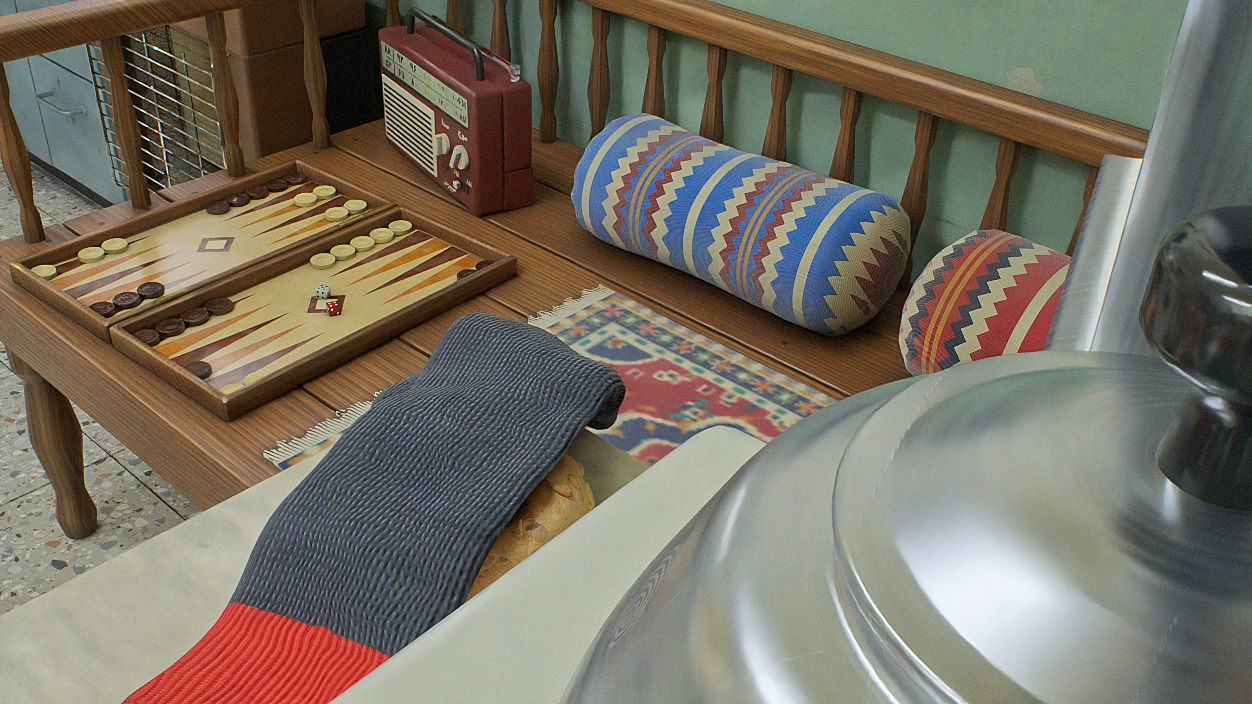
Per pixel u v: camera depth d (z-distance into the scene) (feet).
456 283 4.499
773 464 0.546
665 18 4.963
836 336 4.441
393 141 5.649
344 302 4.485
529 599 0.992
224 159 5.918
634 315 4.480
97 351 4.197
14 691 1.154
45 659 1.188
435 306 4.437
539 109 5.962
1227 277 0.382
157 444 4.133
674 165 4.566
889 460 0.494
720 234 4.397
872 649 0.439
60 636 1.214
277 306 4.445
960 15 4.281
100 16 4.614
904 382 0.604
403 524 1.190
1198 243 0.398
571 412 1.337
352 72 6.126
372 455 1.280
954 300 3.836
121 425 4.305
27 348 4.698
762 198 4.358
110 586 1.274
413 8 5.312
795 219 4.254
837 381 4.195
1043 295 3.743
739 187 4.422
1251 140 0.569
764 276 4.303
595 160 4.721
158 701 1.115
